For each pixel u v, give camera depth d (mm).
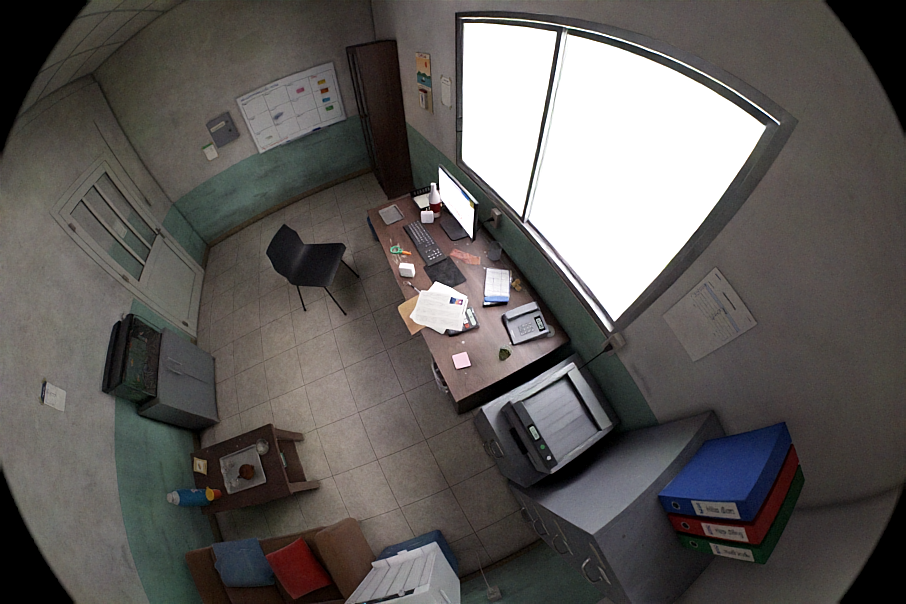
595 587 589
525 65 784
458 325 1420
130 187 1230
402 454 1733
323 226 2925
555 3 459
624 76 506
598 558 477
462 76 1175
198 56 1022
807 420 258
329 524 1418
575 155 883
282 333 2208
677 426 733
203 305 2376
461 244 1739
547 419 1030
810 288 247
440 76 1340
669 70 374
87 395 564
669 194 601
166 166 1659
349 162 3207
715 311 546
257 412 1819
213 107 1587
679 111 428
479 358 1350
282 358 2083
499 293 1525
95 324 781
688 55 283
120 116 785
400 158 2716
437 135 1842
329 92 2246
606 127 684
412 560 1033
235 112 1805
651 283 806
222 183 2355
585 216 1002
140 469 798
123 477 611
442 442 1784
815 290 234
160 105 1108
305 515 1432
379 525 1450
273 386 1948
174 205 2070
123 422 826
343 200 3175
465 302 1506
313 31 1539
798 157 180
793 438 297
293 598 761
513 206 1436
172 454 1192
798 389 297
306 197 3281
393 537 1408
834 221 147
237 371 1994
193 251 2442
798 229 245
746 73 186
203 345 2111
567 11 454
